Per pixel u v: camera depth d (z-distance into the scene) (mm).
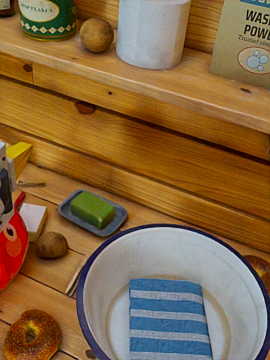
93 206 930
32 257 862
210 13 683
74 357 713
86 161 1005
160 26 608
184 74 650
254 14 583
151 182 954
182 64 676
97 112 903
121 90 844
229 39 618
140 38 625
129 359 713
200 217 952
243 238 933
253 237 919
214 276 811
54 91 936
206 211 934
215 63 649
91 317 704
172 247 828
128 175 972
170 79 633
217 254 796
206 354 712
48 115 971
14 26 734
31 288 806
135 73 638
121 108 870
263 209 864
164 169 916
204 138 826
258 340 662
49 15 669
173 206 968
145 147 903
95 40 648
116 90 849
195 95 601
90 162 1001
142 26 612
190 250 823
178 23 620
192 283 809
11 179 620
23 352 679
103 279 770
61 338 734
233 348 724
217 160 843
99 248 755
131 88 628
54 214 960
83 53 675
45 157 1060
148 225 809
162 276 841
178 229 810
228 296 787
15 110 1008
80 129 953
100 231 926
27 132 1048
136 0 595
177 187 939
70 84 891
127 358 714
